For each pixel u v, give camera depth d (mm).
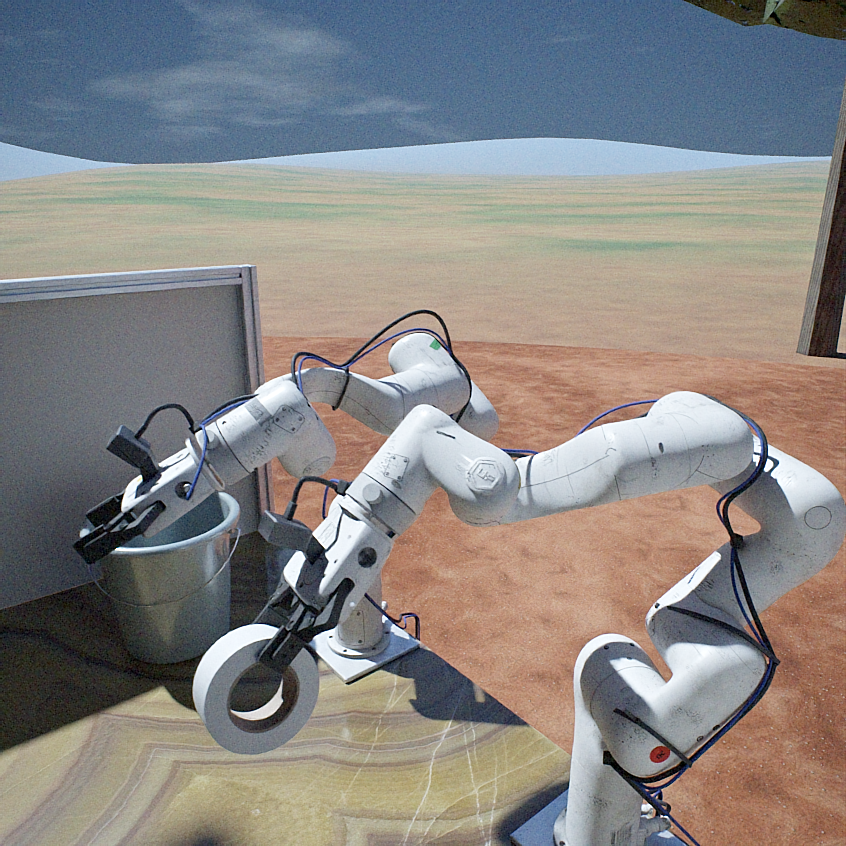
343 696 1196
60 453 1443
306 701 693
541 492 788
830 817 2003
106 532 745
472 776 1026
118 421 1505
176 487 773
